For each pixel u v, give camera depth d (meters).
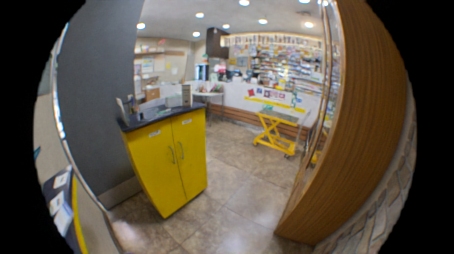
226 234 0.890
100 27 0.310
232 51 4.288
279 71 3.634
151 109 0.851
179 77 5.303
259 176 1.626
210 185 1.461
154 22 2.192
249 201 1.256
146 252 0.557
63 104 0.289
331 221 0.488
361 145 0.328
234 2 1.659
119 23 0.449
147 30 2.603
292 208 0.718
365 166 0.318
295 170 1.709
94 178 0.659
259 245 0.767
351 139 0.365
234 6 1.850
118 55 0.623
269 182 1.518
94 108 0.600
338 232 0.426
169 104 0.875
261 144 2.417
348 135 0.373
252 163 1.885
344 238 0.243
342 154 0.411
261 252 0.697
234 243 0.803
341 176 0.428
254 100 2.758
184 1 1.484
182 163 0.958
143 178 0.679
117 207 0.874
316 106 1.972
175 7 1.673
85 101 0.502
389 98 0.147
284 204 1.178
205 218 1.041
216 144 2.353
